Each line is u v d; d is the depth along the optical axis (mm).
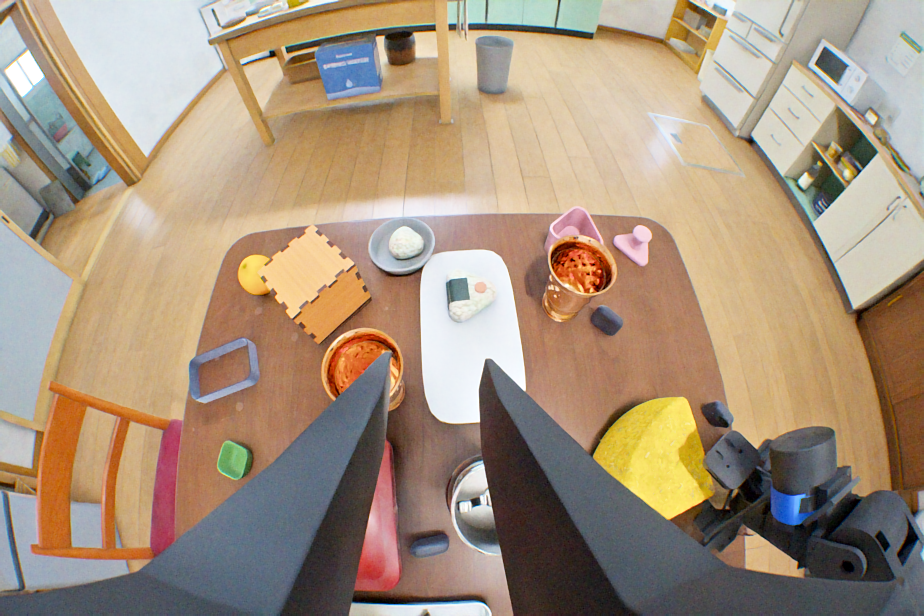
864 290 1097
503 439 58
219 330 476
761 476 239
